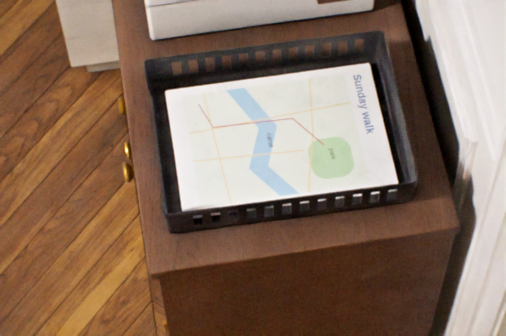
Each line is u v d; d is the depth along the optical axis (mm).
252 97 1973
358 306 2086
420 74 2131
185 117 1958
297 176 1908
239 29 2046
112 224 2786
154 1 1946
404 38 2035
